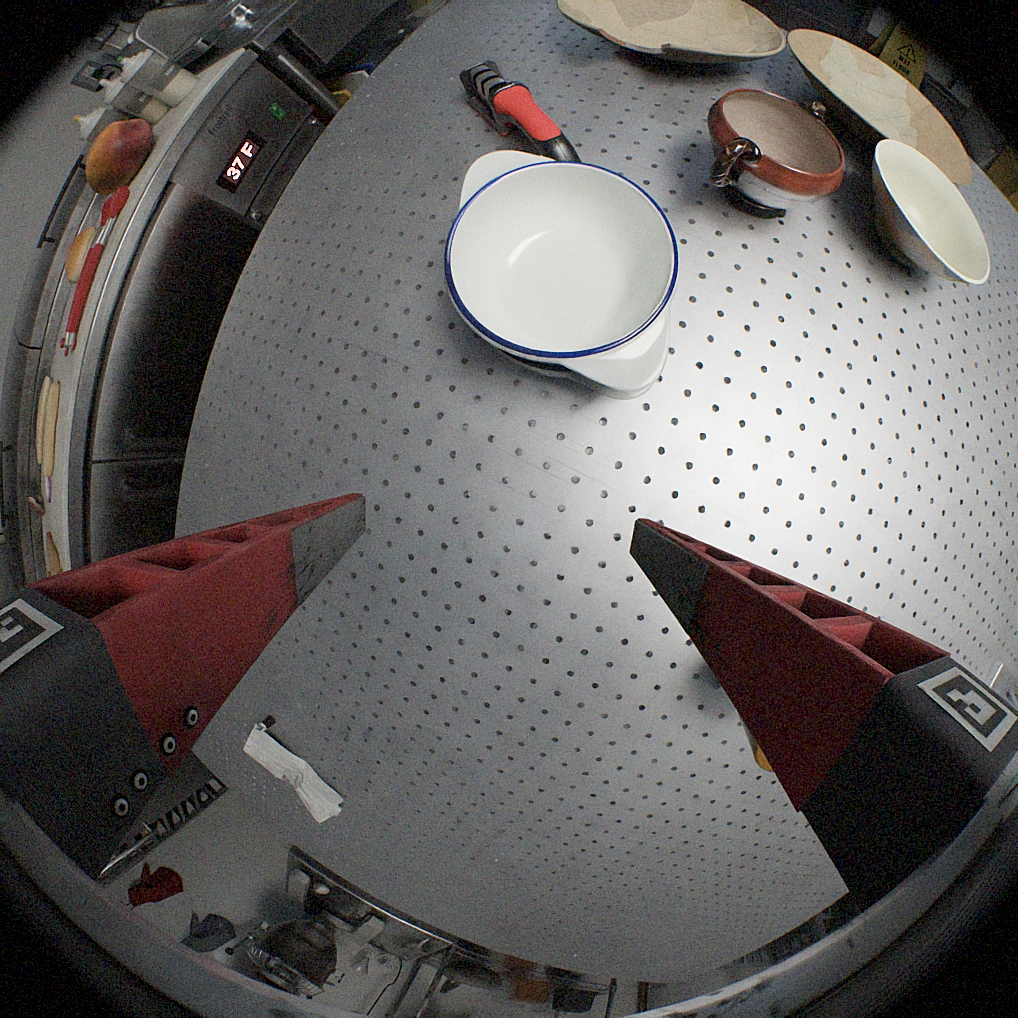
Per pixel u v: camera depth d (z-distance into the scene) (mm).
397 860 437
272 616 67
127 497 451
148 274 349
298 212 334
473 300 226
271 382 366
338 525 100
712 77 191
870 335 212
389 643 366
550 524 310
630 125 234
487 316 233
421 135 285
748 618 61
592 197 195
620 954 373
